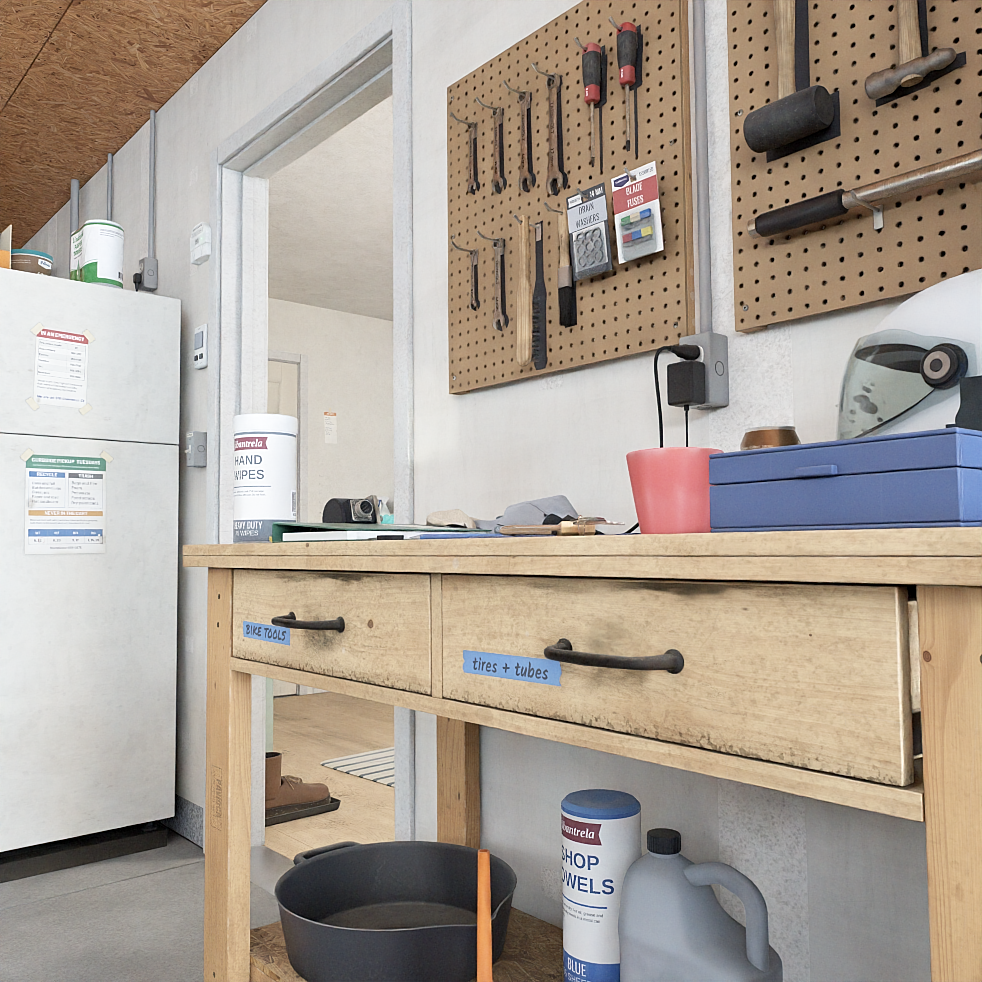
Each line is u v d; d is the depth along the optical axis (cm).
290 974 133.5
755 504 69.8
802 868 121.9
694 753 73.6
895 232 112.5
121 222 342.6
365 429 593.1
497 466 172.5
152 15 260.5
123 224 340.8
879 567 59.4
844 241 117.6
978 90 105.6
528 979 131.3
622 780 146.5
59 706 252.9
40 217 416.7
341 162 360.3
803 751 66.2
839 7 119.2
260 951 141.3
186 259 292.8
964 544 55.4
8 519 246.9
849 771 63.4
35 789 247.8
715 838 132.6
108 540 263.9
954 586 58.6
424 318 192.0
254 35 259.6
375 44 208.7
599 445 152.6
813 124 116.4
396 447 195.7
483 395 176.3
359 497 587.3
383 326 606.7
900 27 110.0
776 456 68.4
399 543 101.1
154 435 274.3
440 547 95.4
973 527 55.1
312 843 272.8
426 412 190.4
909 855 111.2
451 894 157.1
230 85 271.1
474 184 174.7
